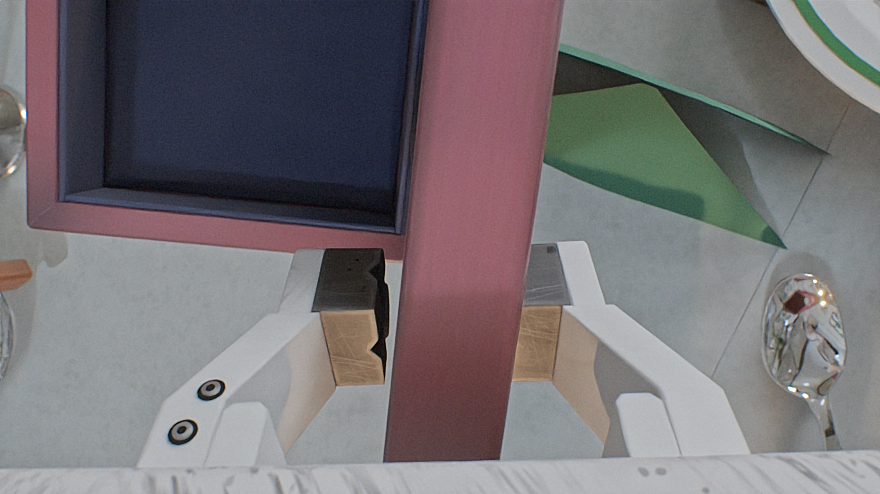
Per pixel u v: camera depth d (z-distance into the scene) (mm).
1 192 428
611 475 60
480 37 80
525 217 84
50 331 418
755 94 334
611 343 83
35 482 61
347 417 375
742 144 335
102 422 409
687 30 342
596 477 59
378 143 262
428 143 82
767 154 333
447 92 81
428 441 90
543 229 355
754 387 331
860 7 310
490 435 90
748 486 58
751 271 333
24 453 420
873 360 320
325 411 378
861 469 59
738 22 337
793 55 331
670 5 344
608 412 88
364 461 373
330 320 92
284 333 87
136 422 404
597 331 85
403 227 240
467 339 88
